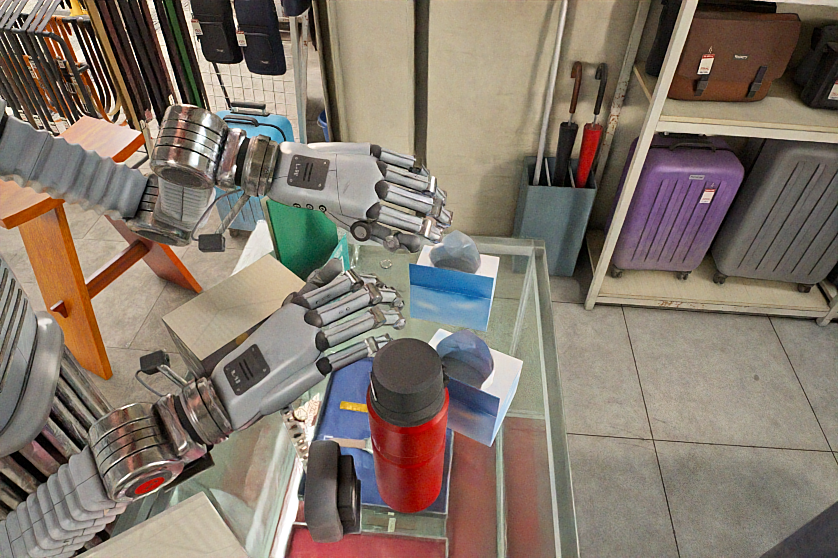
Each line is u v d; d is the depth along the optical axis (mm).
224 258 2352
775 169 1704
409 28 1741
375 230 554
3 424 588
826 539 1000
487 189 2265
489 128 2063
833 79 1496
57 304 1737
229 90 3550
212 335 654
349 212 539
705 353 1977
